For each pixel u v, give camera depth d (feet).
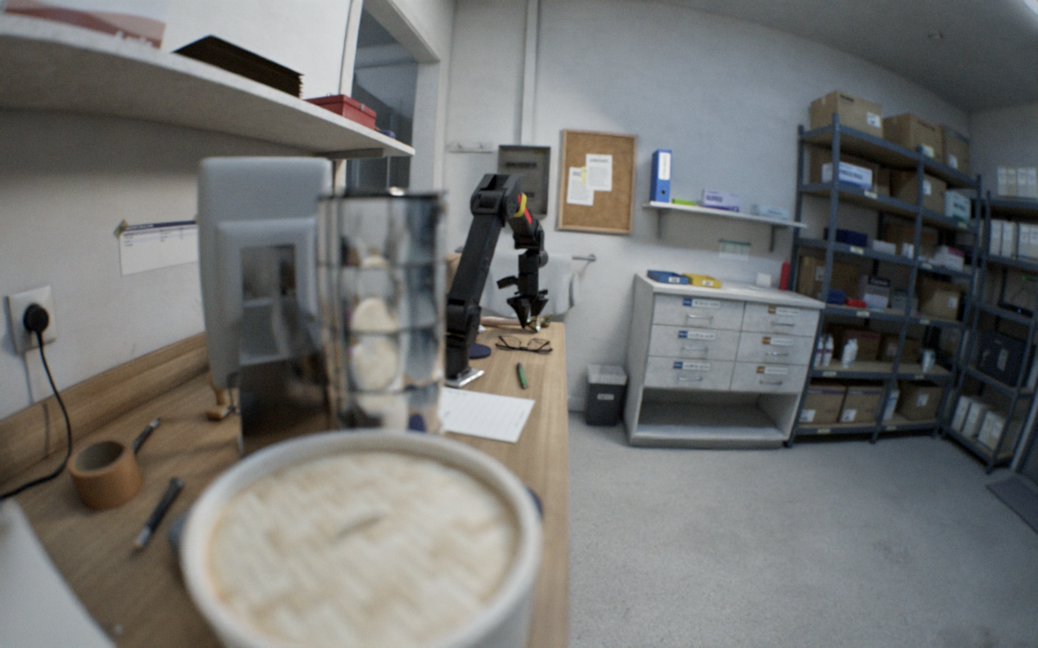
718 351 6.568
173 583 0.806
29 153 0.894
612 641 3.346
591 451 7.175
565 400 2.400
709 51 6.755
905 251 6.406
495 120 7.631
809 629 2.996
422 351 1.327
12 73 0.488
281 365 1.569
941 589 2.685
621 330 8.336
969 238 5.864
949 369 7.291
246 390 1.481
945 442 6.252
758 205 6.881
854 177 5.816
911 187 5.895
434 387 1.410
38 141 0.928
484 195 2.807
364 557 0.746
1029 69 2.349
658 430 7.308
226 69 1.511
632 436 7.166
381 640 0.573
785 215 6.850
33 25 0.390
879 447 6.608
